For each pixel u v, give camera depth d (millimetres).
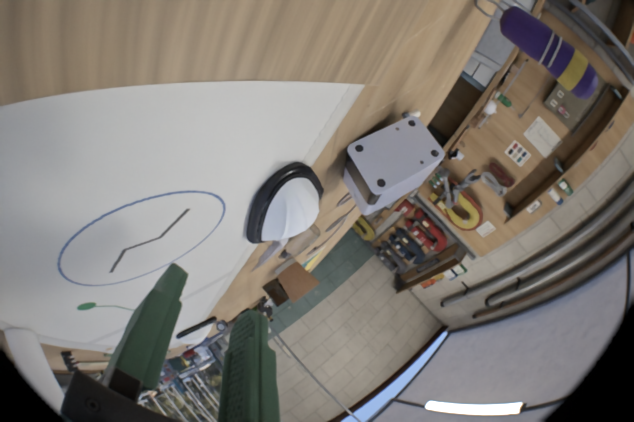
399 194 367
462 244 2290
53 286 121
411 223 2736
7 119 54
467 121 1419
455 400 1306
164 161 140
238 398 73
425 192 2509
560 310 1179
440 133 2155
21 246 83
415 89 365
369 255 3550
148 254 194
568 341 761
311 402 1974
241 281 514
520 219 1687
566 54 190
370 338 2666
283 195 243
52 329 144
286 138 218
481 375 1377
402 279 3247
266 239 311
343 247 3571
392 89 301
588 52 864
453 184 2097
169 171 149
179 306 90
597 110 927
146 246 184
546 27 205
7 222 69
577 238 1155
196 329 588
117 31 65
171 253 221
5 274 74
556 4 925
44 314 124
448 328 2782
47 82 55
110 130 100
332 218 646
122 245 160
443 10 242
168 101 116
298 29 122
